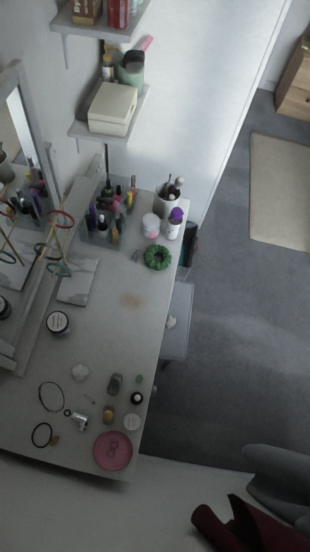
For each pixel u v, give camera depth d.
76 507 0.527
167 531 0.506
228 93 1.035
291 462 0.771
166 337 1.188
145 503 0.653
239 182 2.141
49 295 0.871
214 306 1.737
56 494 0.571
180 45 0.913
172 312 1.231
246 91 1.011
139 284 0.926
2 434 0.720
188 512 0.646
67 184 1.058
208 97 1.068
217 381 1.567
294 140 2.416
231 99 1.054
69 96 0.855
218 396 1.536
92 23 0.618
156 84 1.063
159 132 1.268
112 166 1.518
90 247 0.962
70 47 0.760
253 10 0.777
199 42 0.892
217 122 1.160
